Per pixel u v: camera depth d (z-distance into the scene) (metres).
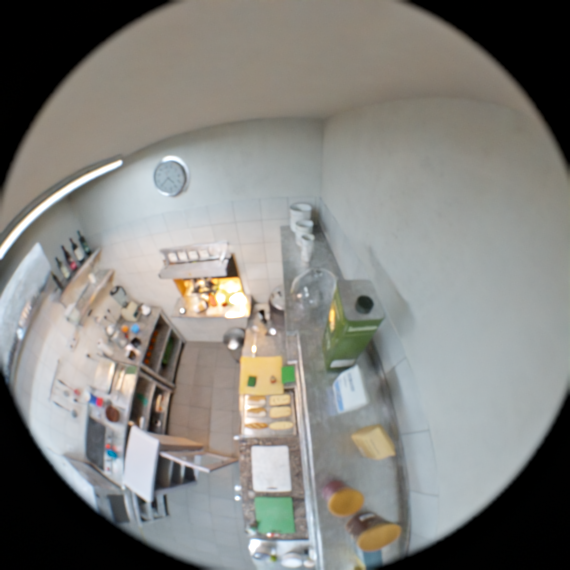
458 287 0.233
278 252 1.554
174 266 1.427
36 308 0.444
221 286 1.965
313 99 0.405
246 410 1.169
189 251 1.438
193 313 1.685
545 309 0.055
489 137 0.092
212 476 1.137
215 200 1.196
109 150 0.386
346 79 0.207
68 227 0.864
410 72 0.104
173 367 2.018
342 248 0.866
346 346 0.412
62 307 0.802
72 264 0.895
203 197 1.167
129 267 1.497
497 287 0.148
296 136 0.942
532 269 0.081
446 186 0.226
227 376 2.157
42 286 0.507
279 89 0.304
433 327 0.297
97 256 1.328
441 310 0.277
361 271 0.665
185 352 2.374
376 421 0.396
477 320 0.186
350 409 0.406
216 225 1.331
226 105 0.410
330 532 0.130
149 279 1.636
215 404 1.858
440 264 0.278
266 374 1.397
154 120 0.321
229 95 0.307
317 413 0.436
